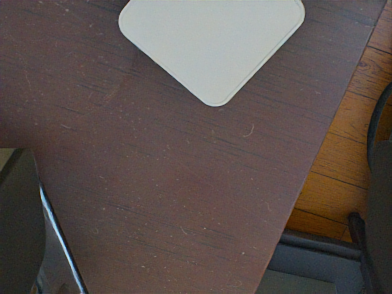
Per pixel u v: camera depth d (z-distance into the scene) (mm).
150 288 271
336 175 1117
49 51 229
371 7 214
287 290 989
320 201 1142
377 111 934
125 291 273
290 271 1032
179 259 264
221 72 210
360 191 1128
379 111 933
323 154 1102
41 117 240
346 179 1119
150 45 208
